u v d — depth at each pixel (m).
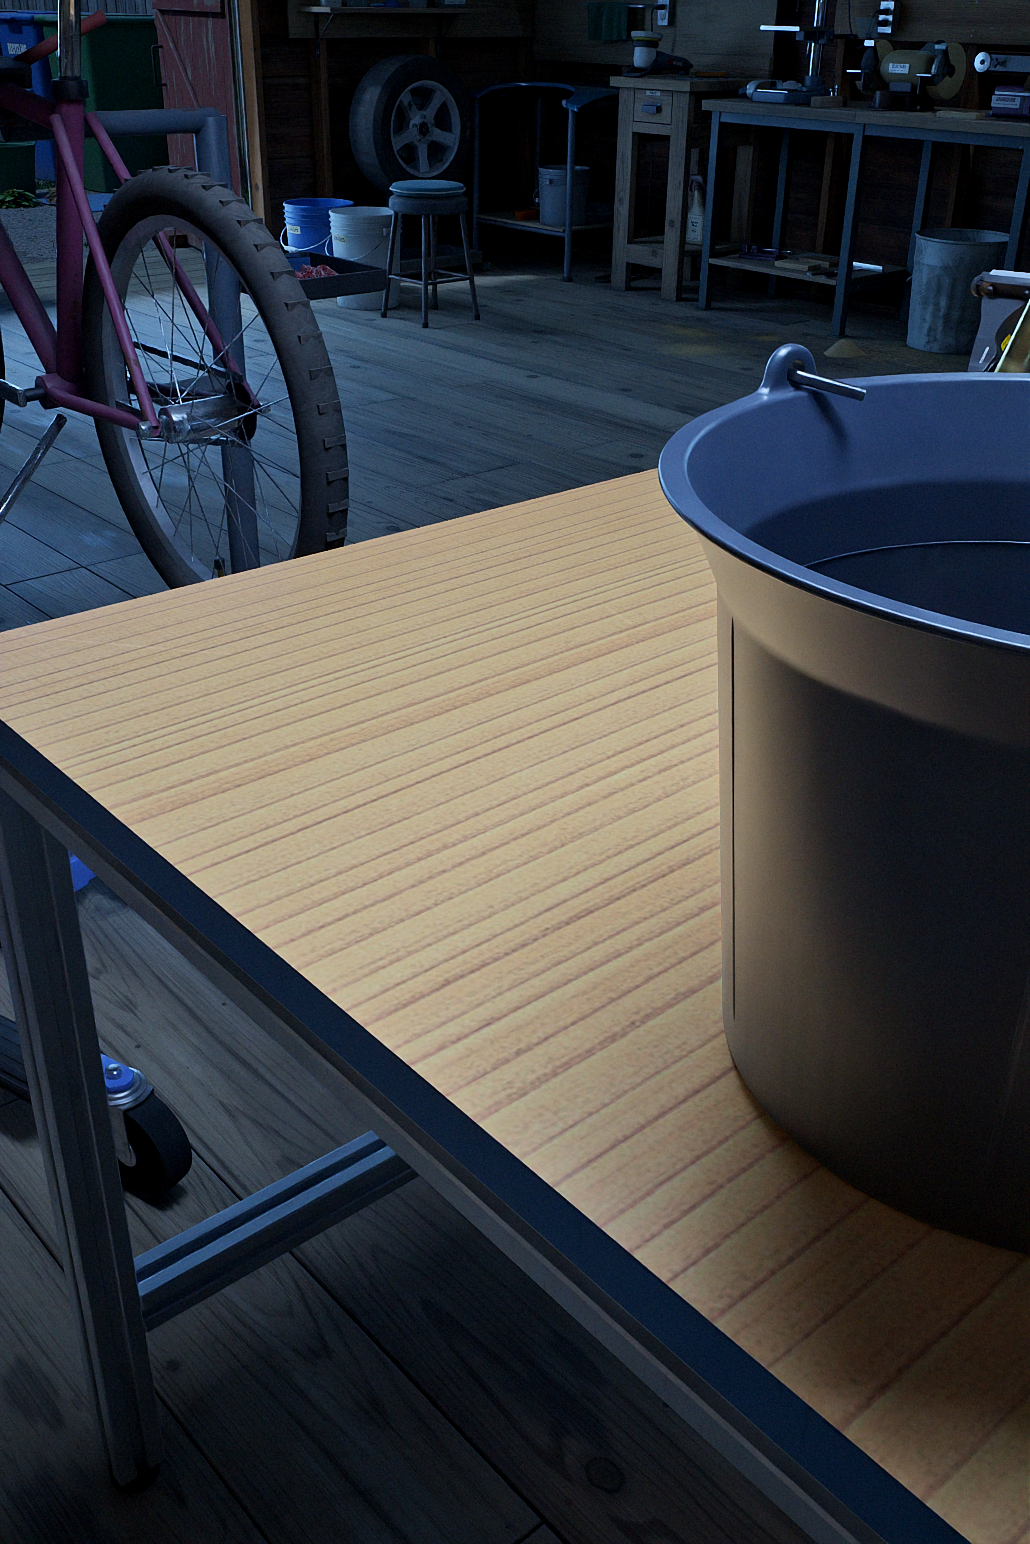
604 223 6.680
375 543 1.078
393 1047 0.562
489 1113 0.530
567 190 6.403
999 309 0.886
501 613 0.959
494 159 7.195
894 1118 0.468
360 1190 1.299
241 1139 1.633
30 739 0.788
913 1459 0.406
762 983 0.503
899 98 5.238
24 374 4.859
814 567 0.582
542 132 7.171
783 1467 0.464
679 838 0.705
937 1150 0.463
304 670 0.874
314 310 5.908
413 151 6.533
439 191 5.443
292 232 6.056
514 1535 1.217
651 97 5.947
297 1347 1.382
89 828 0.751
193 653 0.894
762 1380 0.436
